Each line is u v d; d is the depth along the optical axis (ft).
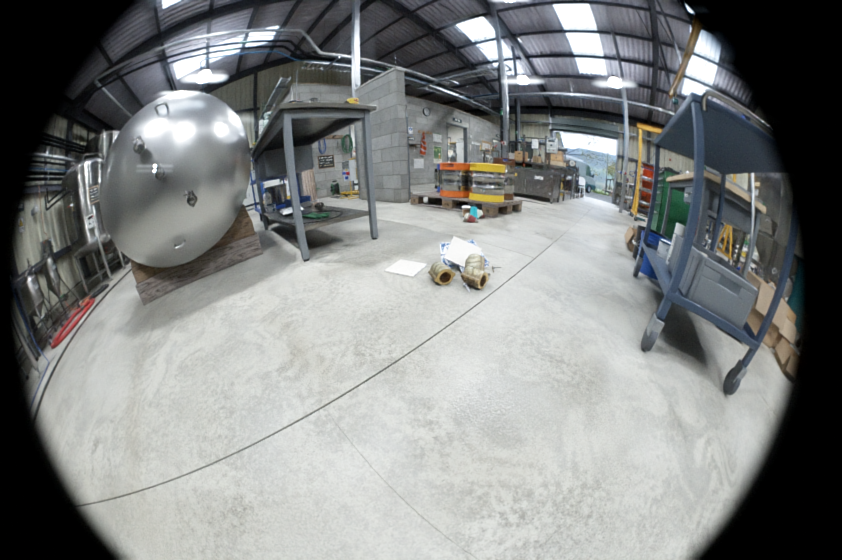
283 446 1.162
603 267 3.478
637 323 1.968
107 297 3.294
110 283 4.682
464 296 2.786
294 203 3.522
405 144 8.795
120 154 1.163
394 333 2.234
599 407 1.221
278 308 2.679
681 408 0.826
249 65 14.060
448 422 1.371
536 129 26.911
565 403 1.344
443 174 7.653
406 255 4.069
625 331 1.894
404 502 0.900
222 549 0.371
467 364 1.831
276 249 4.962
